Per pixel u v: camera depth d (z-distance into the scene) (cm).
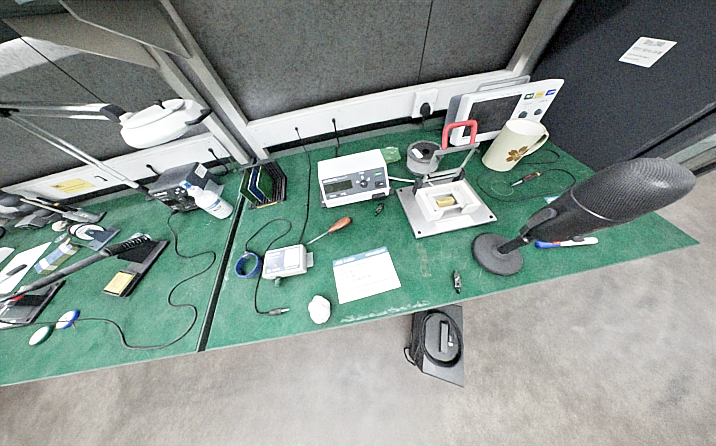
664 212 106.8
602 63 43.0
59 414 86.4
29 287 29.5
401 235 41.3
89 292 43.4
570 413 66.0
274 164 52.7
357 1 40.3
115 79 43.4
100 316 39.1
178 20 35.2
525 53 51.2
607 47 41.5
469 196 40.0
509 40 52.1
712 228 97.3
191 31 39.3
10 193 57.3
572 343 78.0
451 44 50.9
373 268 37.6
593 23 42.8
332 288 36.3
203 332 34.7
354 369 84.0
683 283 84.4
